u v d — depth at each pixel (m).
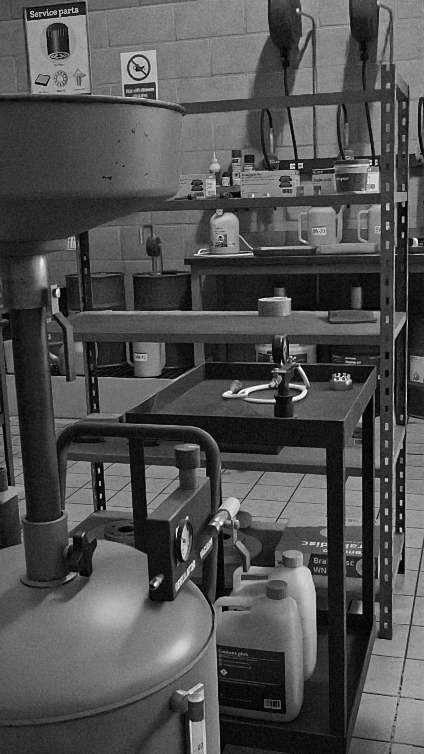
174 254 5.681
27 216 0.842
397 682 2.310
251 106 2.816
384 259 2.311
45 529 1.013
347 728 1.809
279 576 2.051
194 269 5.055
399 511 2.958
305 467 2.500
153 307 5.275
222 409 1.930
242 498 3.771
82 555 1.018
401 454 2.915
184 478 1.072
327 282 5.429
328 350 5.517
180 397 2.083
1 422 3.193
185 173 5.547
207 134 5.454
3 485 1.256
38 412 0.992
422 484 3.862
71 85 5.638
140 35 5.447
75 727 0.882
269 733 1.827
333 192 2.634
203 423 1.724
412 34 4.992
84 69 5.591
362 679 2.025
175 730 0.953
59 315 0.975
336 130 5.224
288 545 2.711
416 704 2.208
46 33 5.614
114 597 0.997
